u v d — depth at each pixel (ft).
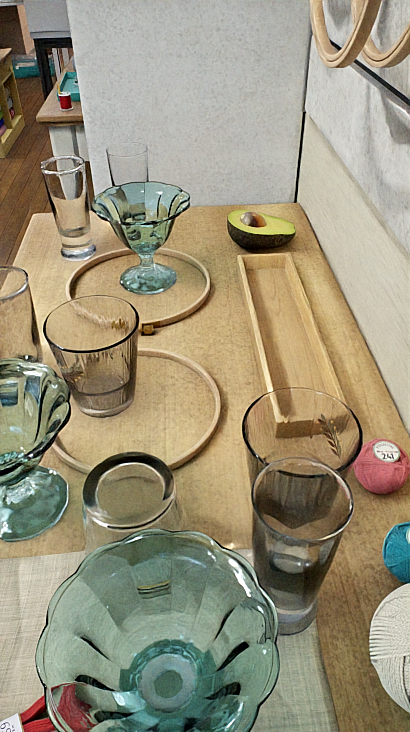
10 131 11.462
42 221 2.736
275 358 1.882
